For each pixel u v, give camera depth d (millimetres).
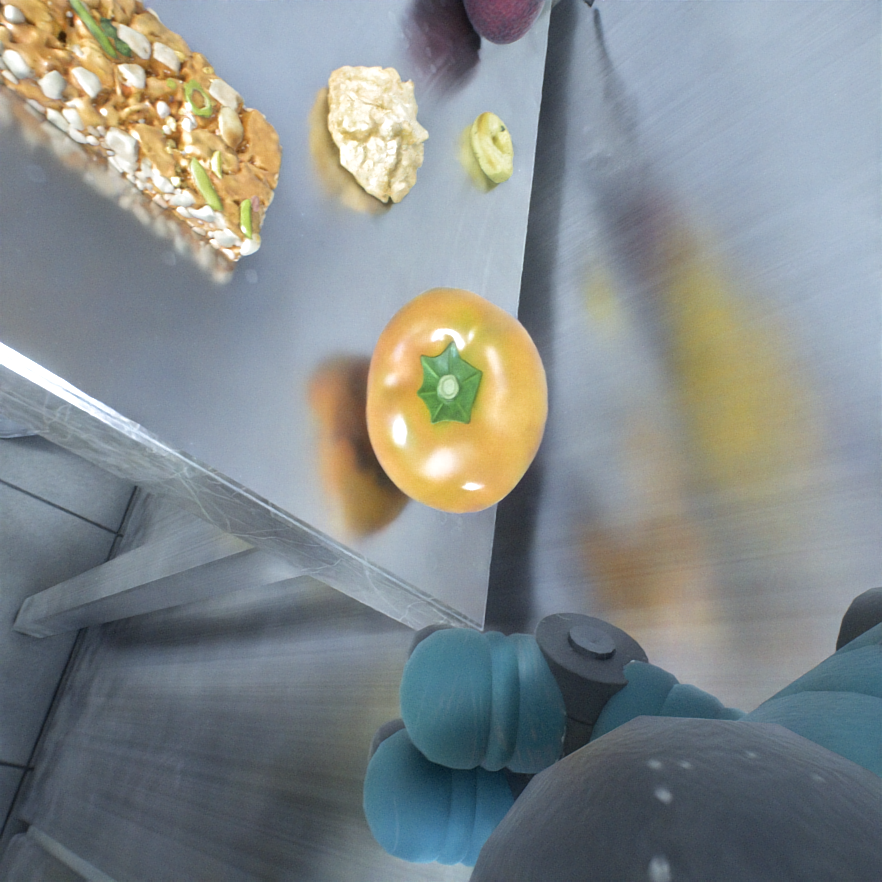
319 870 327
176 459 185
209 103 201
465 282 323
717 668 220
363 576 243
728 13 362
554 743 54
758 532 229
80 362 167
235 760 432
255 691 450
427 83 330
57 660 844
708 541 242
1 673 793
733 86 334
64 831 614
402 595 255
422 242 300
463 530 283
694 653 228
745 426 250
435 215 313
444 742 53
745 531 232
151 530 811
